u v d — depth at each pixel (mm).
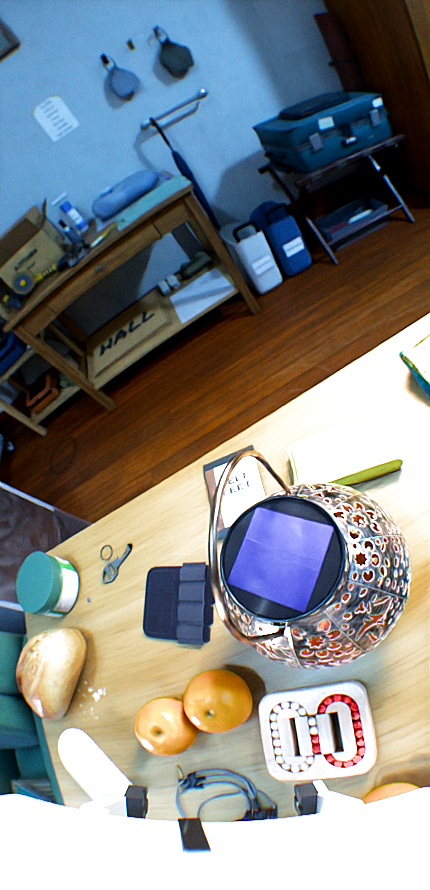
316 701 278
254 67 1239
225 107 1381
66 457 1891
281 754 265
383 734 246
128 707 363
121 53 1024
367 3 798
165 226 1305
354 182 1877
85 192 1498
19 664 376
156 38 1010
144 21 924
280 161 1399
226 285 1694
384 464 372
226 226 1727
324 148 1226
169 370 1843
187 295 1803
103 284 1912
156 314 1797
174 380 1785
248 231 1769
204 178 1653
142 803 110
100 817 82
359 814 84
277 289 1796
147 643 401
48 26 794
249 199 1820
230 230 1751
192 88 1261
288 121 1216
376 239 1672
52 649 378
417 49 862
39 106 1086
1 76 895
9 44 778
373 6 794
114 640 422
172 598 418
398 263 1522
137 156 1453
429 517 338
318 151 1231
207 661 361
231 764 283
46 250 1384
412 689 259
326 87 1388
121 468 1649
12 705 552
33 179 1341
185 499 488
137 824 81
